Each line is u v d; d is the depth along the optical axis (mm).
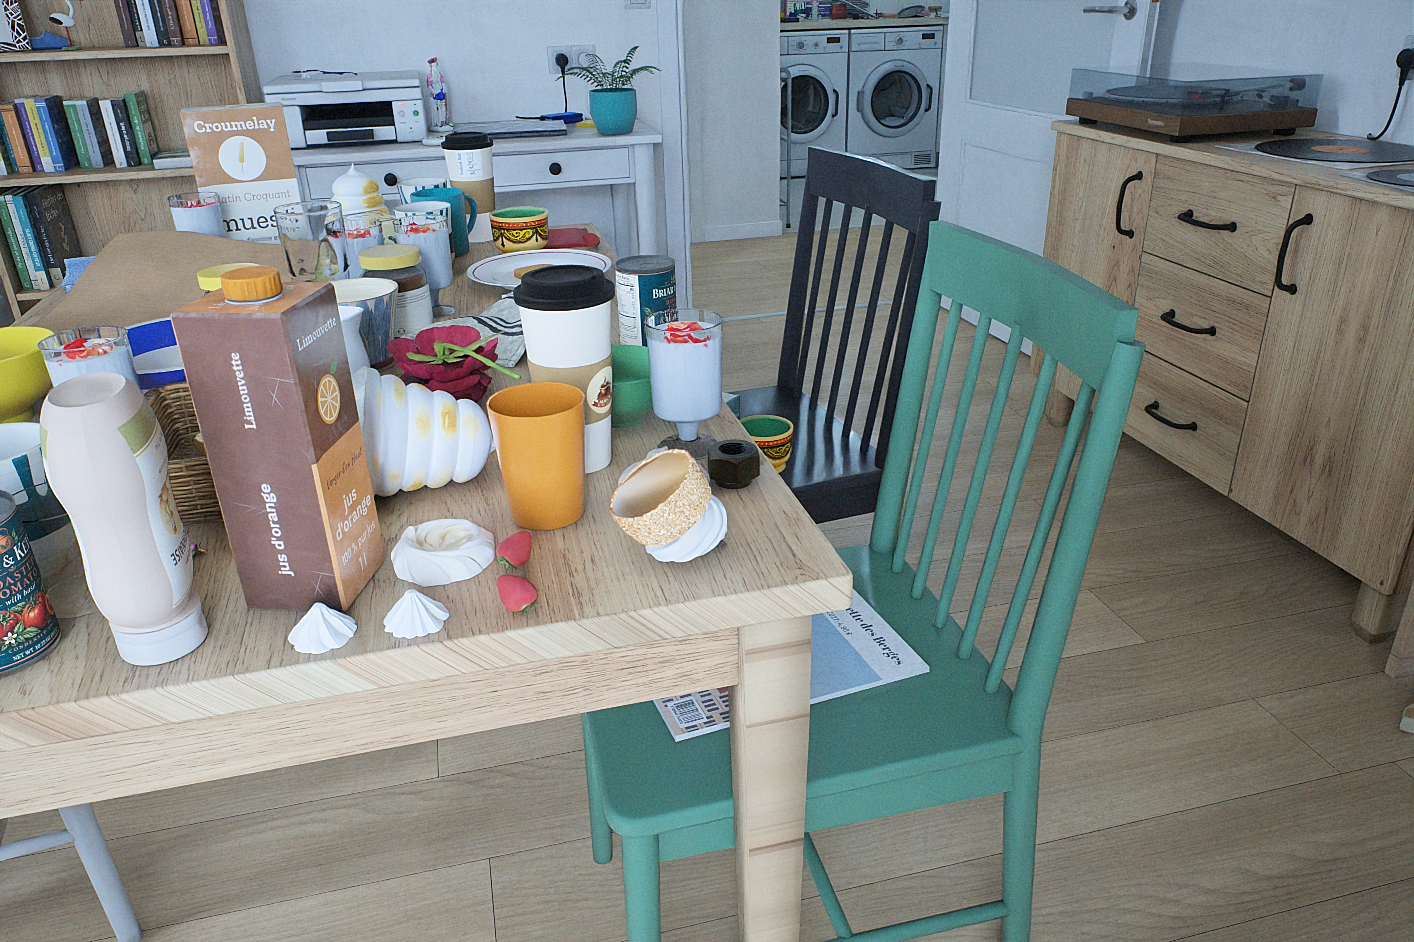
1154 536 2255
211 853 1491
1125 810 1522
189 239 1406
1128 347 846
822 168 1685
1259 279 1951
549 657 684
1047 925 1342
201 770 699
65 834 1252
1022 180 3228
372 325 1096
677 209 3501
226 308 615
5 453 758
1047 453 2658
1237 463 2072
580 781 1606
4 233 2818
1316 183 1780
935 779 1006
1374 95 2133
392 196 2773
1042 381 987
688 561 745
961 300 1131
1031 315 1006
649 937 984
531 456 758
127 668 643
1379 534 1762
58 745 665
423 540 761
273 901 1409
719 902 1389
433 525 771
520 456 760
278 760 711
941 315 3759
